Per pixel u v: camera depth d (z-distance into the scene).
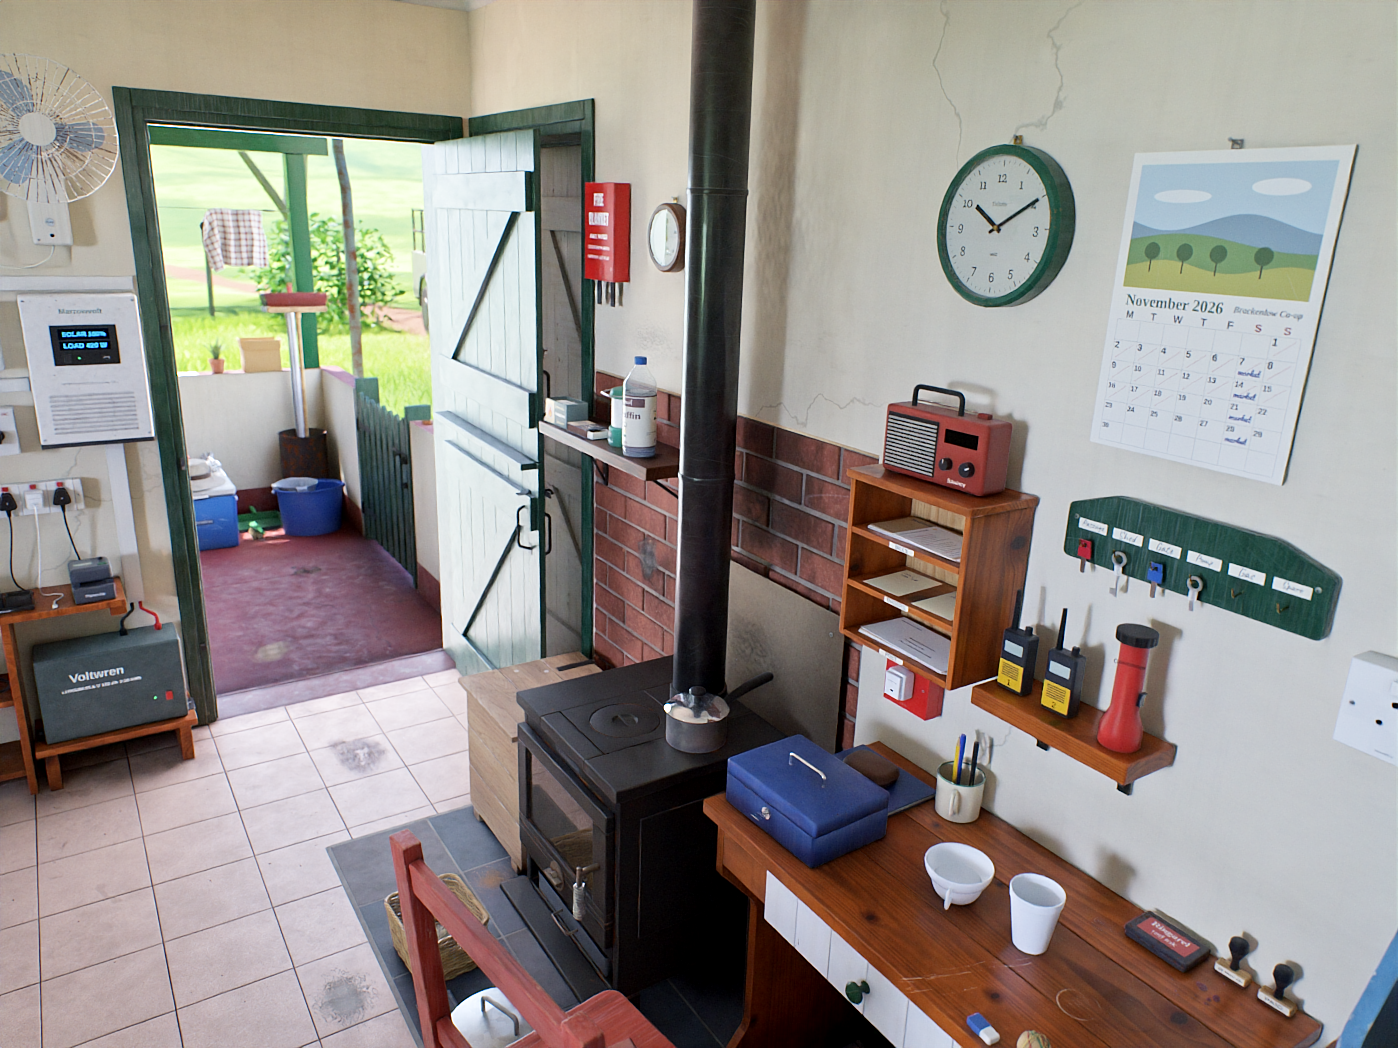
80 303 2.964
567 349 3.543
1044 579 1.706
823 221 2.058
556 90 2.974
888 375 1.957
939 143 1.774
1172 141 1.419
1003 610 1.724
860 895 1.629
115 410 3.086
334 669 4.042
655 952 2.187
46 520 3.158
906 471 1.780
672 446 2.665
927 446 1.728
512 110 3.251
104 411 3.071
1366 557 1.278
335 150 6.094
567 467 3.626
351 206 6.115
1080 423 1.606
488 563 3.479
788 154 2.123
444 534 4.034
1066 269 1.590
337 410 5.793
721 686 2.338
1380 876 1.316
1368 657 1.262
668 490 2.559
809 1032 2.202
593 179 2.839
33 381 2.952
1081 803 1.703
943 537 1.787
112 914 2.629
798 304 2.161
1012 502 1.651
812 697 2.258
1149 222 1.453
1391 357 1.225
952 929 1.558
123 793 3.159
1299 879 1.406
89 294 3.001
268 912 2.654
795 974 2.121
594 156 2.833
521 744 2.379
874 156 1.912
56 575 3.213
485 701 2.843
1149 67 1.433
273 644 4.249
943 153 1.769
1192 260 1.406
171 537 3.354
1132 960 1.508
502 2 3.205
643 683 2.455
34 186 2.881
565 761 2.227
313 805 3.129
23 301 2.887
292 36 3.176
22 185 2.904
